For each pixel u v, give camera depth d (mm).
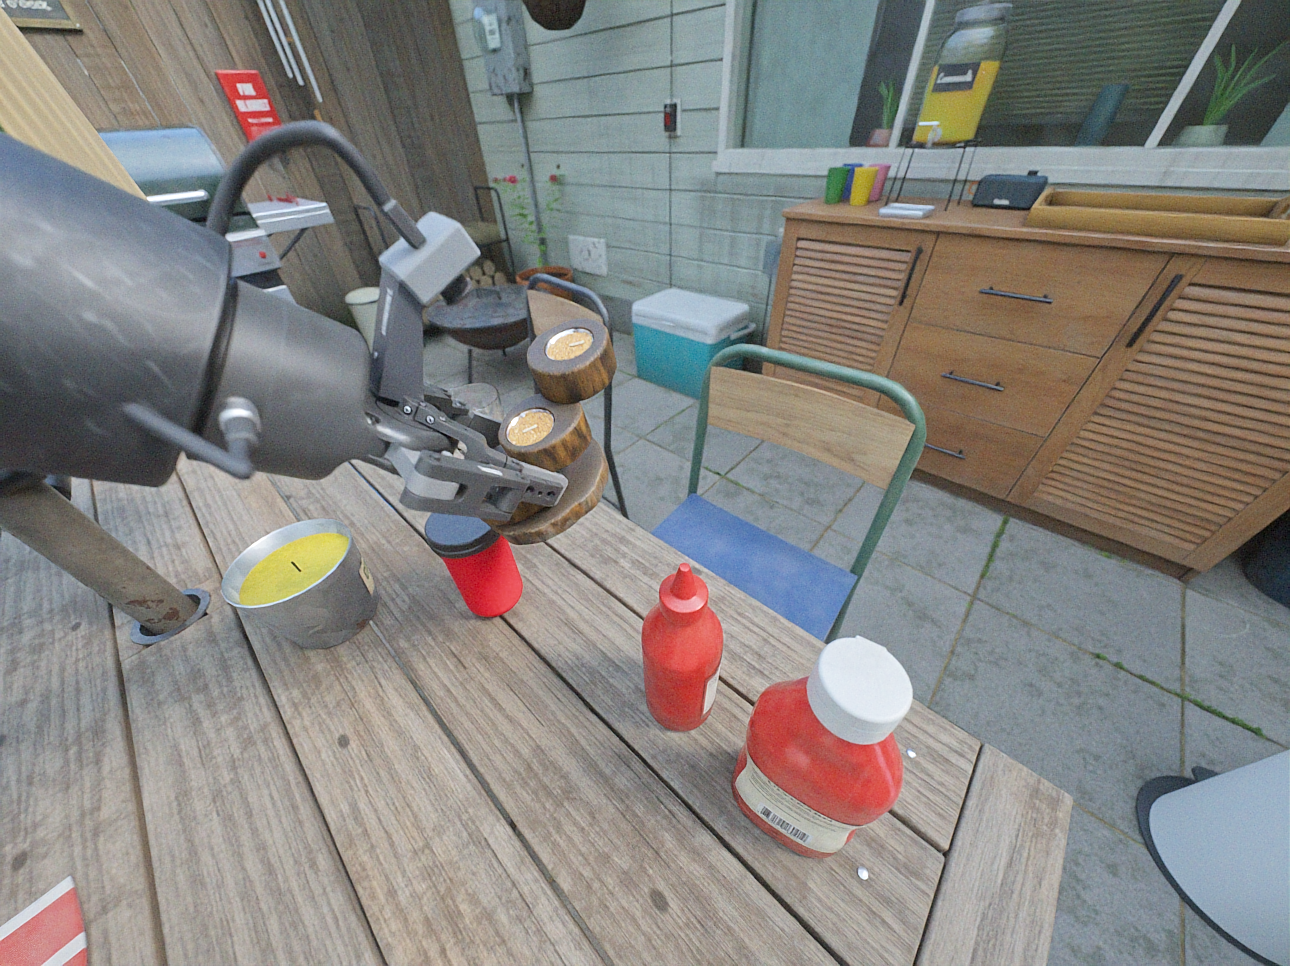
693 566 506
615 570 507
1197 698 1063
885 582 1360
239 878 313
